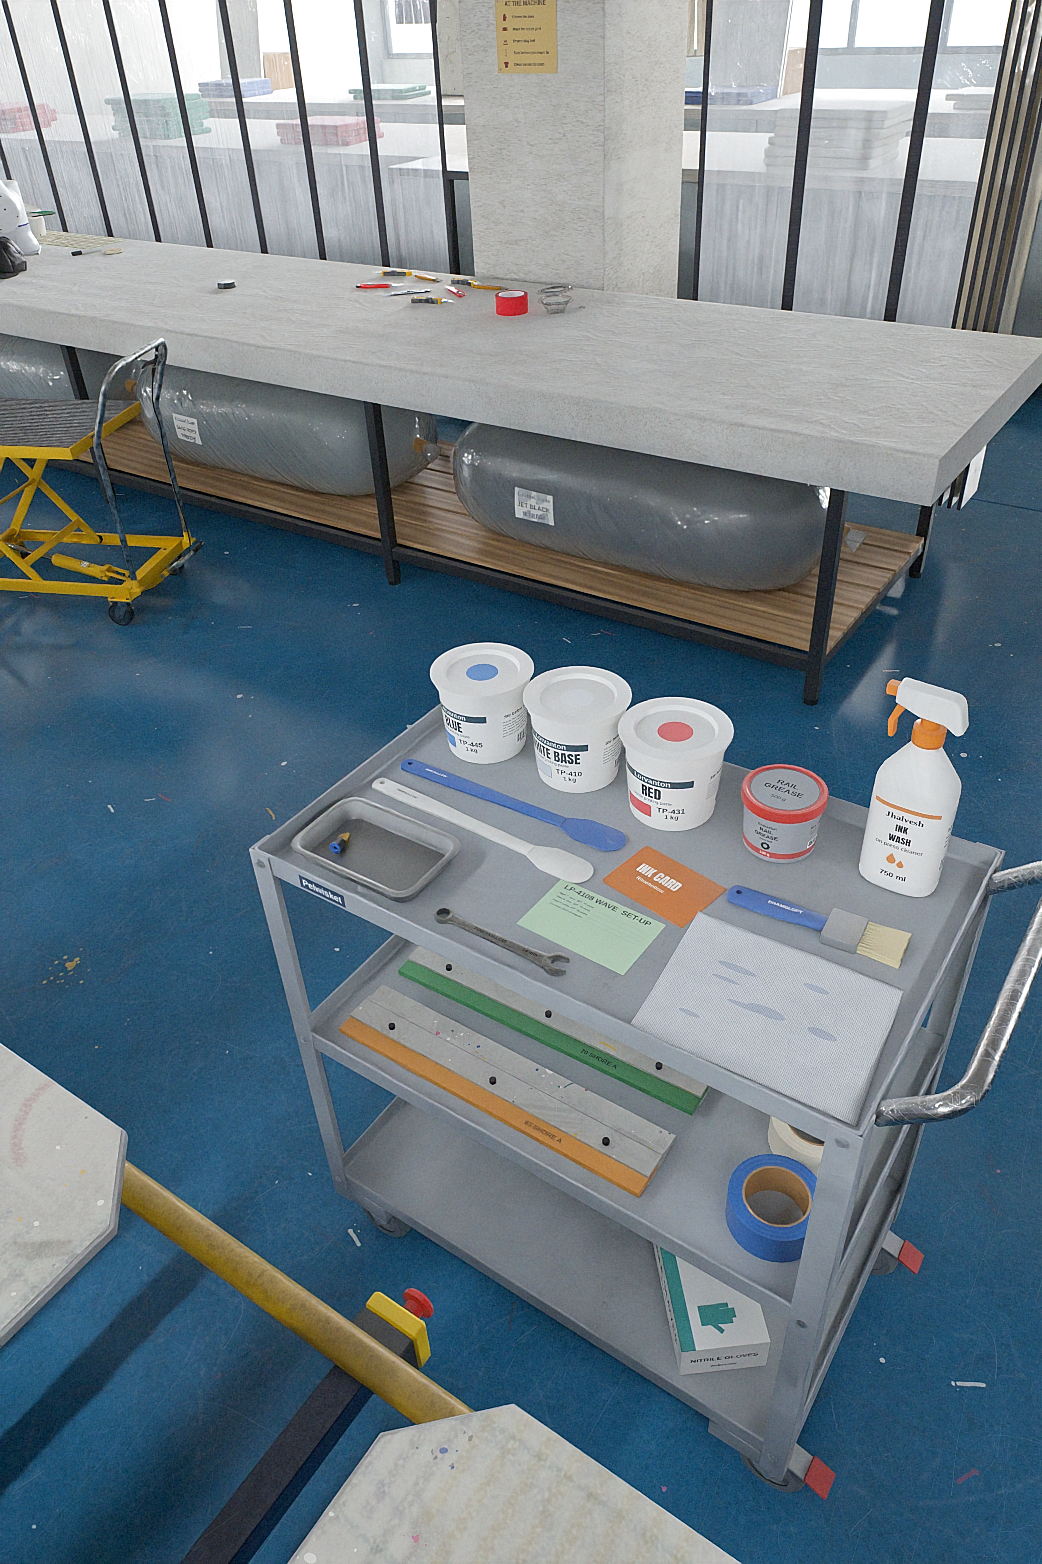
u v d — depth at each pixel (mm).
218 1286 1848
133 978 2432
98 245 5152
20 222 4987
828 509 2833
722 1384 1522
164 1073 2215
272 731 3205
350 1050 1582
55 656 3627
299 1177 2009
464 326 3686
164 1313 1815
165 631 3732
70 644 3689
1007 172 3328
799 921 1260
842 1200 1067
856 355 3220
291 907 2594
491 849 1403
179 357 3849
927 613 3586
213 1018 2327
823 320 3540
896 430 2709
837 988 1186
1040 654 3349
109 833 2853
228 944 2504
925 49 3369
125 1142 1080
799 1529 1525
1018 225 3372
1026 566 3820
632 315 3699
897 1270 1816
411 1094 1490
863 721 3104
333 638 3637
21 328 4282
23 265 4726
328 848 1417
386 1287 1833
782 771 1369
